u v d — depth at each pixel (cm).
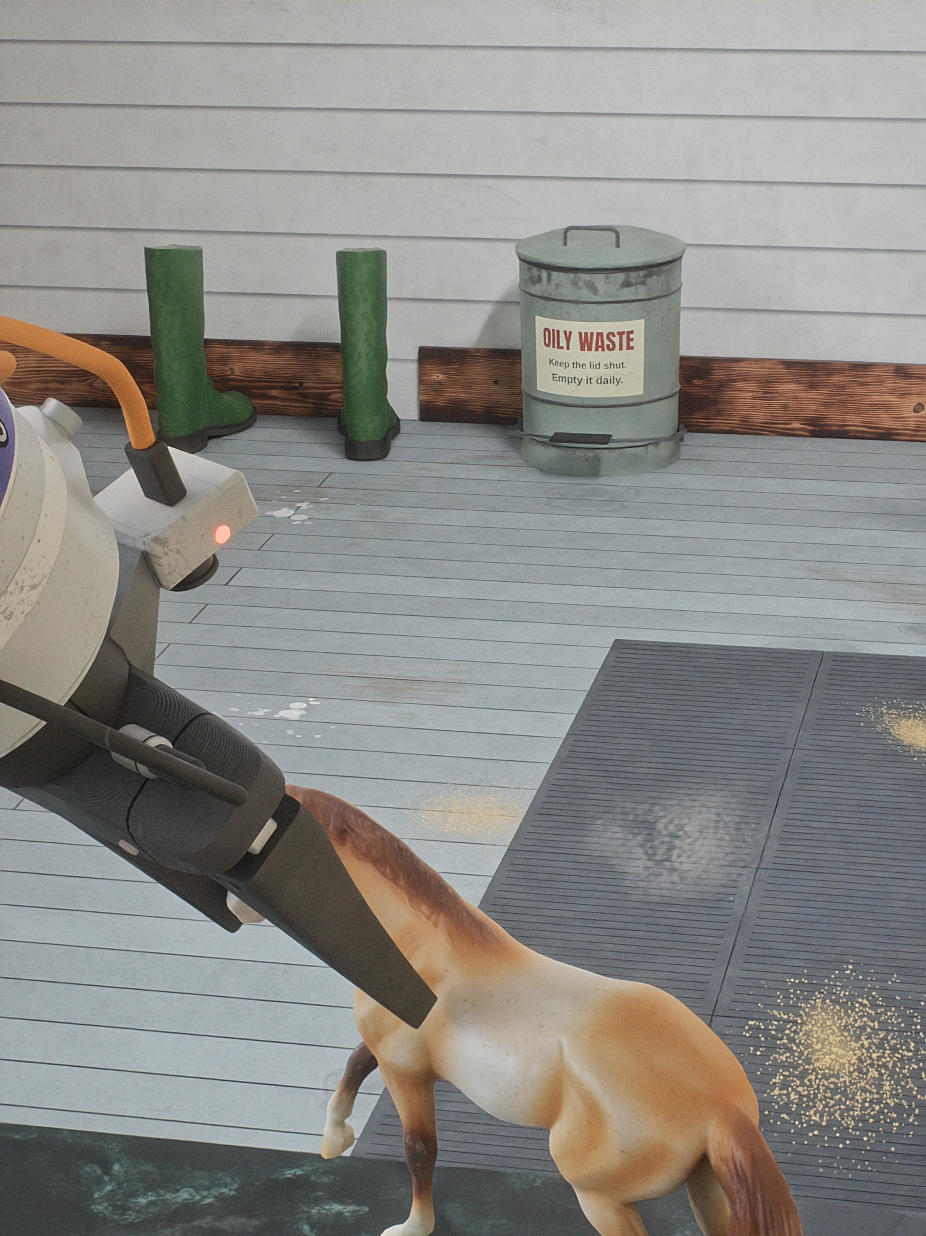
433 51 503.7
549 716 381.7
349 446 500.6
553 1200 113.5
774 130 494.9
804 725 375.5
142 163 522.3
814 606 422.4
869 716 378.0
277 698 390.0
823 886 327.5
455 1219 112.3
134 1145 118.2
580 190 505.9
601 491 480.5
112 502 77.0
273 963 312.4
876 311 501.2
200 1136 276.8
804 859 334.9
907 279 498.1
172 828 72.8
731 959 310.2
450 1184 114.8
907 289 498.7
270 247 522.0
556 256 479.6
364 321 491.9
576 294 479.2
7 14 518.8
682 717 379.1
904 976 305.5
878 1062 287.3
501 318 516.7
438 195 511.9
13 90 523.2
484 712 383.6
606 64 497.6
